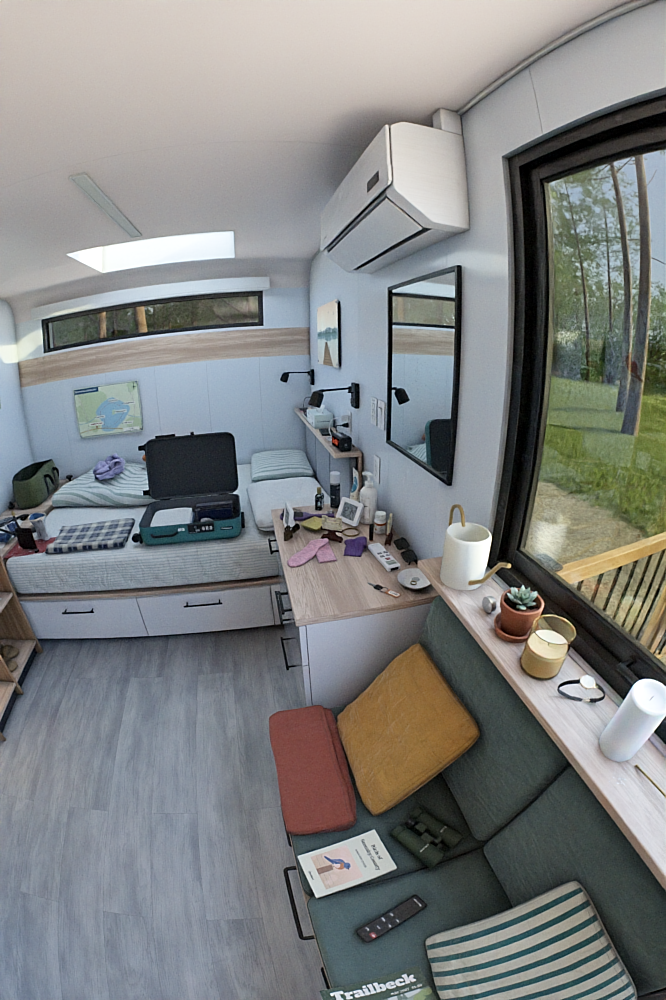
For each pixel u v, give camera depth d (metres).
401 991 0.273
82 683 1.570
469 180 0.699
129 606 1.793
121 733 1.337
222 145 0.809
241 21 0.303
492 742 0.681
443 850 0.632
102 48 0.273
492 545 0.892
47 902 0.490
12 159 0.520
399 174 0.675
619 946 0.162
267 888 0.782
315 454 2.742
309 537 1.461
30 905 0.441
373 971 0.334
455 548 0.806
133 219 1.290
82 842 0.796
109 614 1.782
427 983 0.286
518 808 0.565
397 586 1.156
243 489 2.537
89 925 0.475
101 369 2.562
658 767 0.337
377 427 1.589
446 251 0.878
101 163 0.741
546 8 0.189
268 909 0.704
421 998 0.247
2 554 1.604
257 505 2.049
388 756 0.787
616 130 0.315
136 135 0.647
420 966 0.334
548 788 0.515
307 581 1.189
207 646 1.941
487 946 0.298
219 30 0.319
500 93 0.480
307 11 0.293
